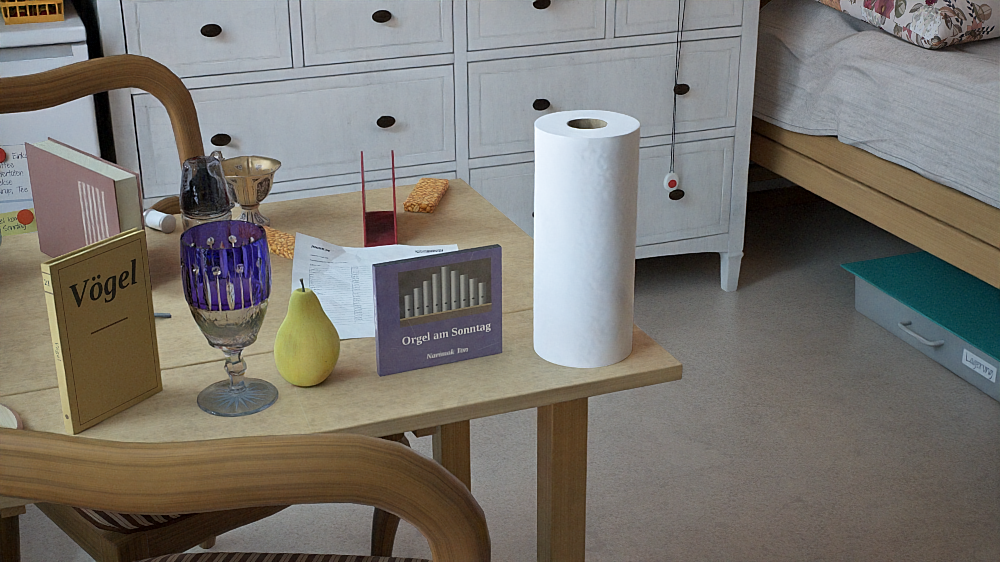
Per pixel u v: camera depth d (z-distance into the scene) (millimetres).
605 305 1409
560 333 1426
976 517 2511
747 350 3193
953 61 2886
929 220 2982
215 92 2836
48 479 950
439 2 2946
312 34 2867
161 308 1591
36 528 2503
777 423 2857
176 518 1730
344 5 2871
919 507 2545
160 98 2120
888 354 3166
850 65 3141
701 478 2650
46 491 955
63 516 1789
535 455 2739
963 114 2794
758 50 3583
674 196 3316
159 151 2837
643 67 3189
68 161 1635
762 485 2623
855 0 3200
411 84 2990
